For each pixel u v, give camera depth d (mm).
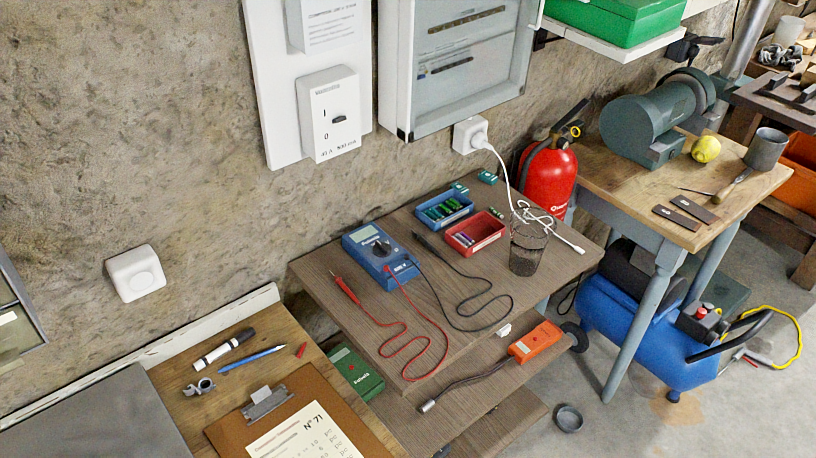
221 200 1081
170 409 1090
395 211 1410
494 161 1603
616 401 2099
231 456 1023
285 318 1258
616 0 1120
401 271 1212
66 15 757
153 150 938
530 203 1449
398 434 1335
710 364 1893
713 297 2421
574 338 2208
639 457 1944
